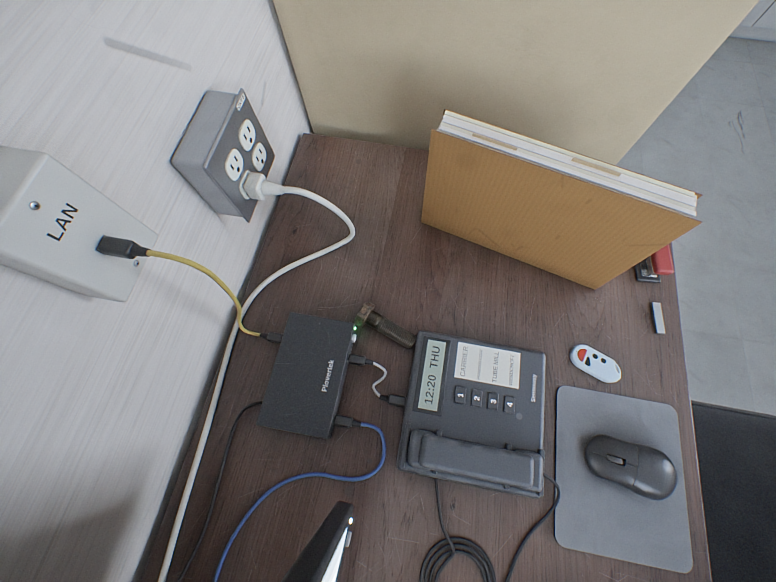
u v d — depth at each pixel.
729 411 0.766
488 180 0.445
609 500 0.455
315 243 0.598
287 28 0.539
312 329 0.511
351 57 0.565
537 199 0.438
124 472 0.387
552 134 0.634
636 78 0.513
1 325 0.249
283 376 0.486
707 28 0.440
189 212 0.421
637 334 0.539
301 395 0.477
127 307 0.354
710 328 1.291
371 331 0.542
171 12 0.347
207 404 0.503
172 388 0.444
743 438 0.735
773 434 0.742
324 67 0.591
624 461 0.444
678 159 1.574
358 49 0.550
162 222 0.381
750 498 0.693
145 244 0.314
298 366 0.491
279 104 0.597
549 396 0.506
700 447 0.731
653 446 0.478
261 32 0.508
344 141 0.679
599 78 0.523
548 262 0.551
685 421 0.493
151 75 0.337
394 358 0.526
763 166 1.559
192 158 0.374
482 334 0.539
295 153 0.695
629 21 0.448
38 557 0.305
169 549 0.434
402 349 0.531
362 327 0.544
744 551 0.663
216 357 0.534
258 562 0.435
